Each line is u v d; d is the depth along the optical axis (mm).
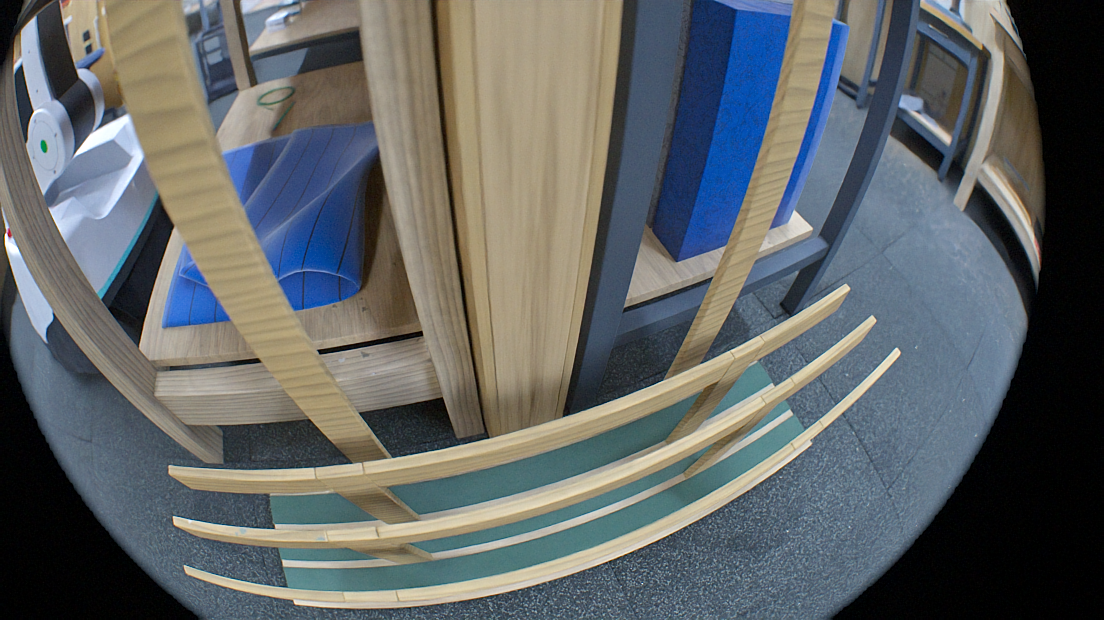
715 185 524
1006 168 823
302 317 506
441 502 470
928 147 1386
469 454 314
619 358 715
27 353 444
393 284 558
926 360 577
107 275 501
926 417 463
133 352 373
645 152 350
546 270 351
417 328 515
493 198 291
